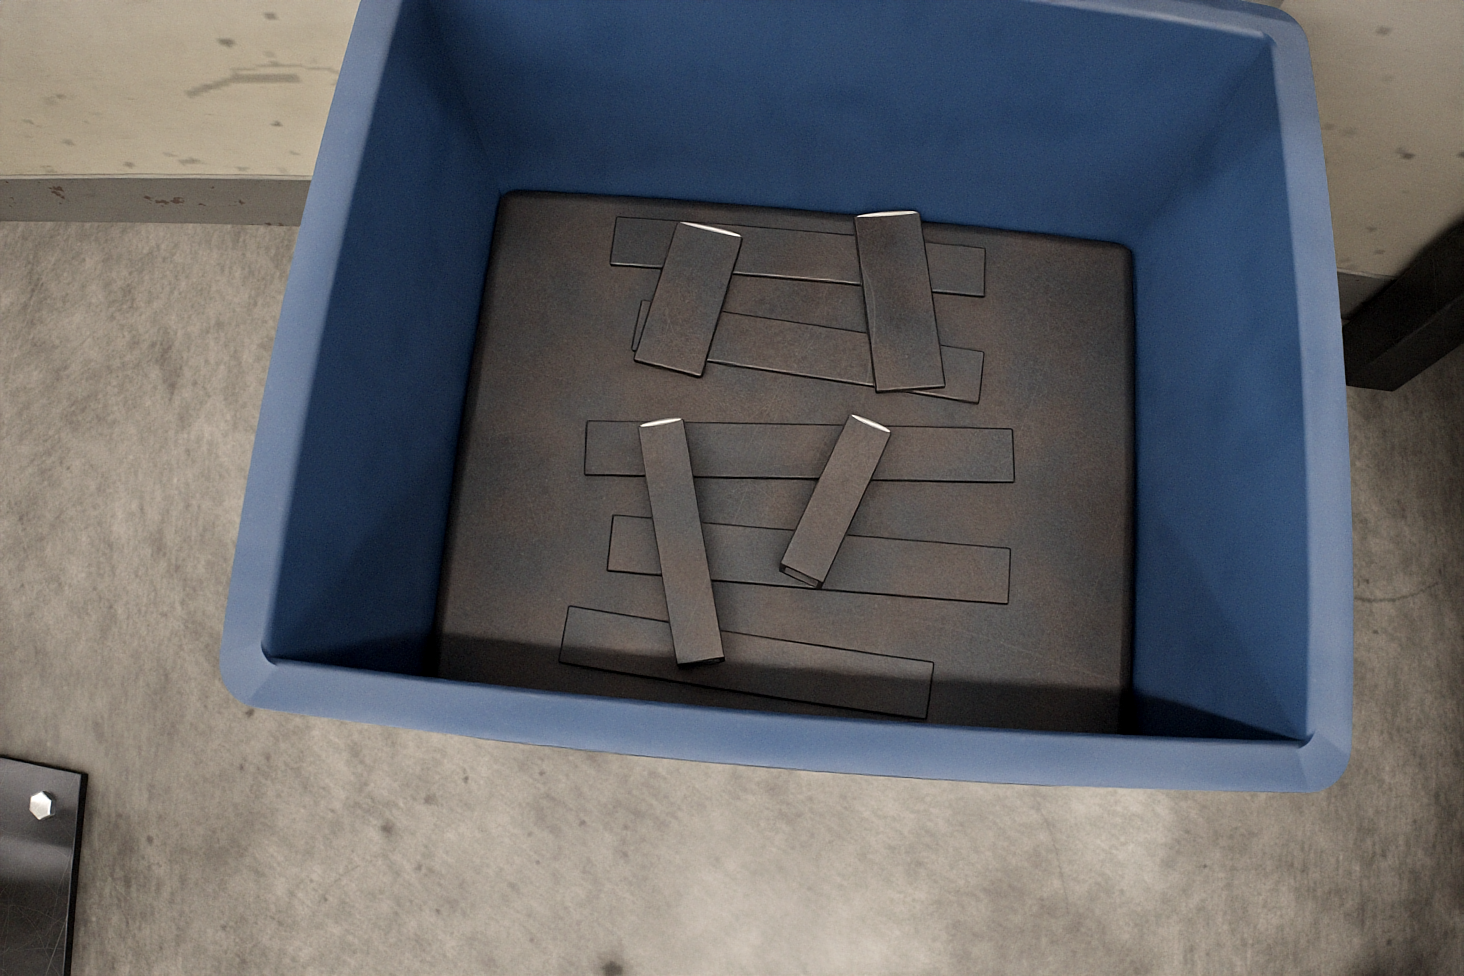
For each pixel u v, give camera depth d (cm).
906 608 66.9
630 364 70.1
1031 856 82.8
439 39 57.7
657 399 69.6
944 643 66.4
